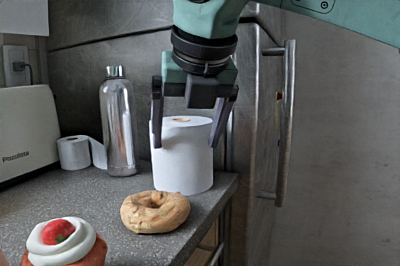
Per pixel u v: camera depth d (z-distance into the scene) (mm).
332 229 992
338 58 830
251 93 425
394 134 804
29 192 382
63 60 608
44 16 454
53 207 337
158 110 295
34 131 441
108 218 315
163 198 330
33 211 322
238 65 422
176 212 286
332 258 1021
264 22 452
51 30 605
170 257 242
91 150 532
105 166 504
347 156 900
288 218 1069
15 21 397
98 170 491
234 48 232
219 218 519
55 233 165
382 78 779
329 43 830
